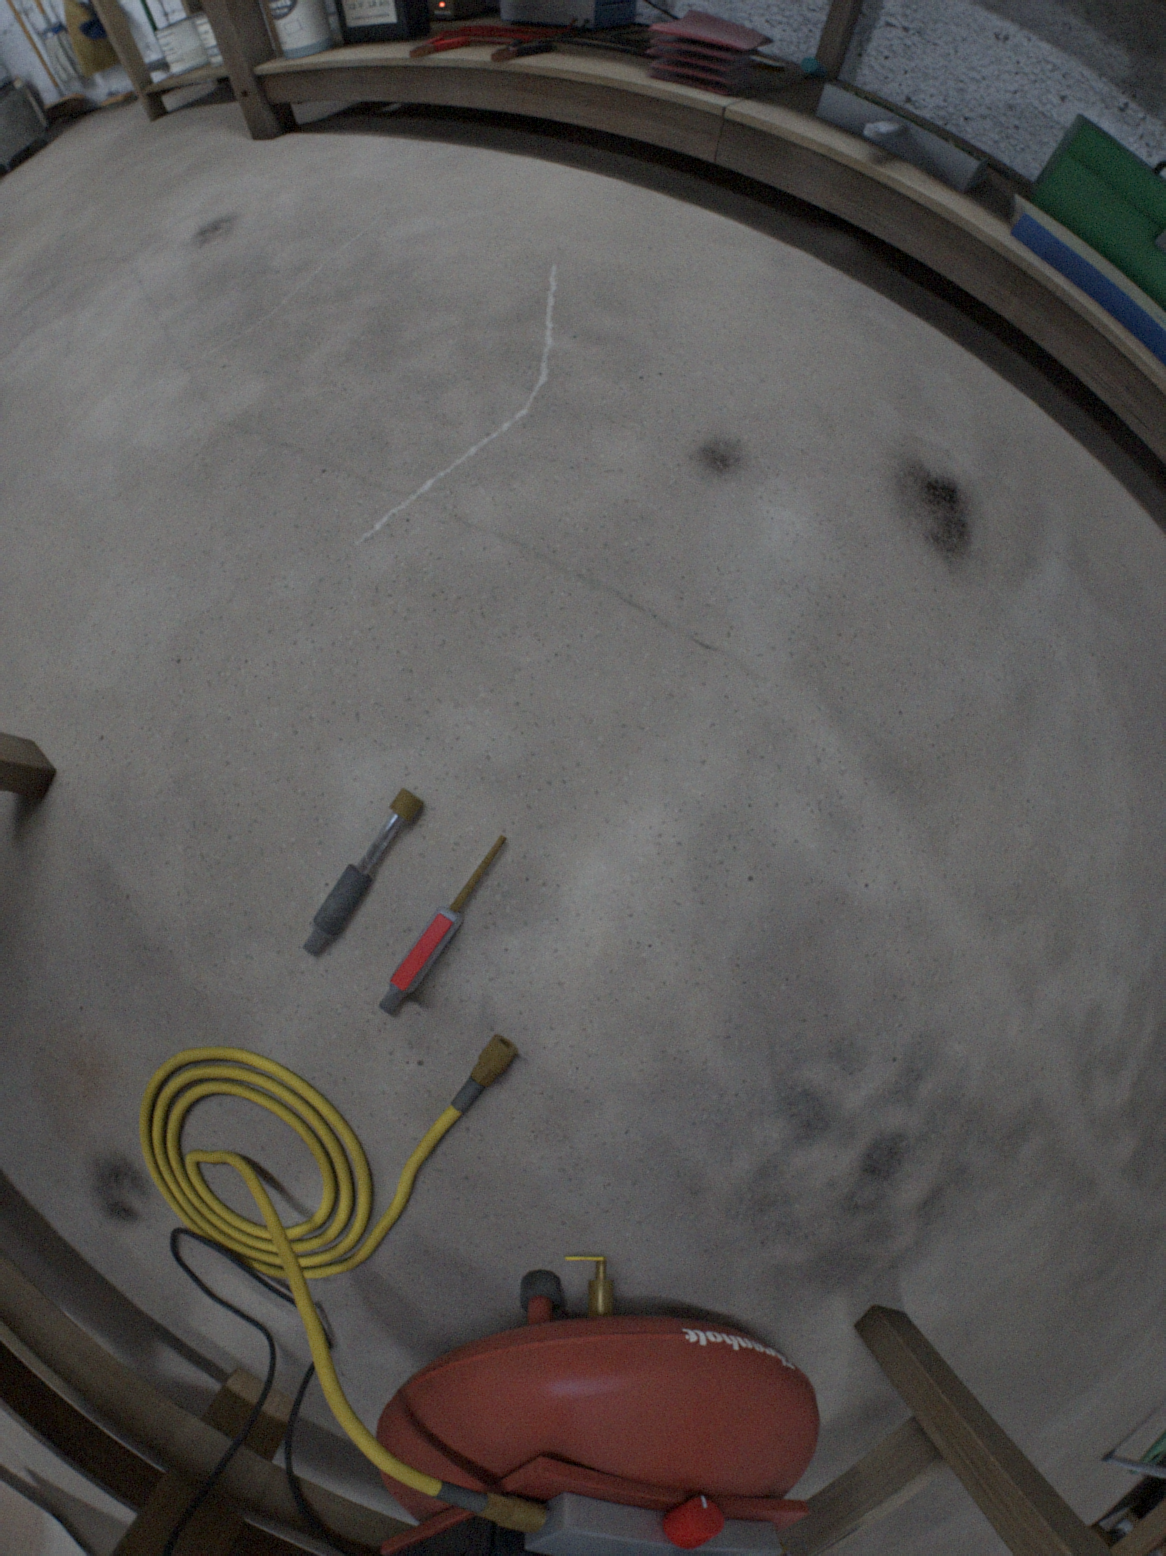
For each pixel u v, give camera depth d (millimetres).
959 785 472
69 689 487
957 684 489
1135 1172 385
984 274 443
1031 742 480
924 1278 382
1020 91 313
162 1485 158
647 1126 425
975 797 471
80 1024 430
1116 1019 427
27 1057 419
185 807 468
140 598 502
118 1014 433
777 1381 242
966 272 459
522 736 479
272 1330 374
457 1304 390
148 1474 189
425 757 476
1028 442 549
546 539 508
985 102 377
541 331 557
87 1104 415
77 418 554
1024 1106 415
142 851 460
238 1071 418
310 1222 393
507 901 457
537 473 521
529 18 483
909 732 481
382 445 528
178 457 533
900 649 494
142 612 500
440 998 444
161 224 647
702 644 492
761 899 457
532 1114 427
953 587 507
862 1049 434
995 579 510
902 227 460
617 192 622
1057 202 374
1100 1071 417
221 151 708
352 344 557
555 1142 423
